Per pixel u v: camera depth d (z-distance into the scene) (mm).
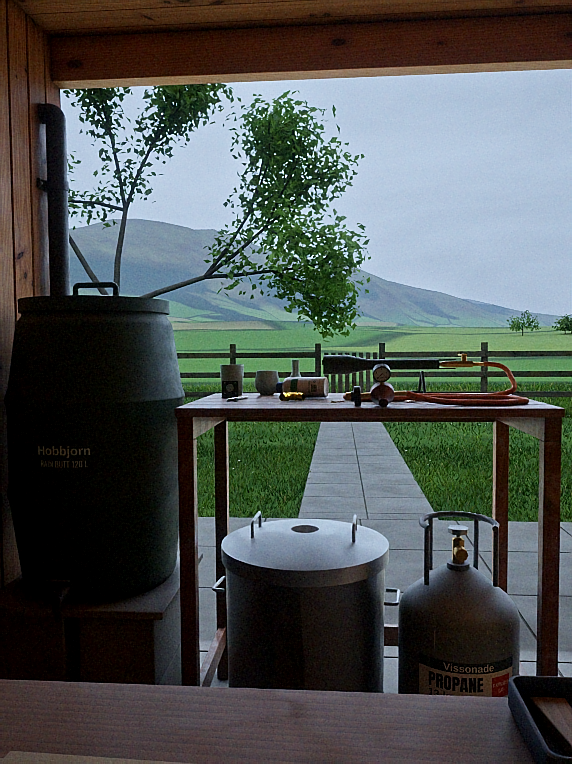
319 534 1733
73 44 2123
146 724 378
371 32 2045
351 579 1578
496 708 392
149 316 1716
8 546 1848
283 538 1707
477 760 343
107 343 1618
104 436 1606
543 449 1508
